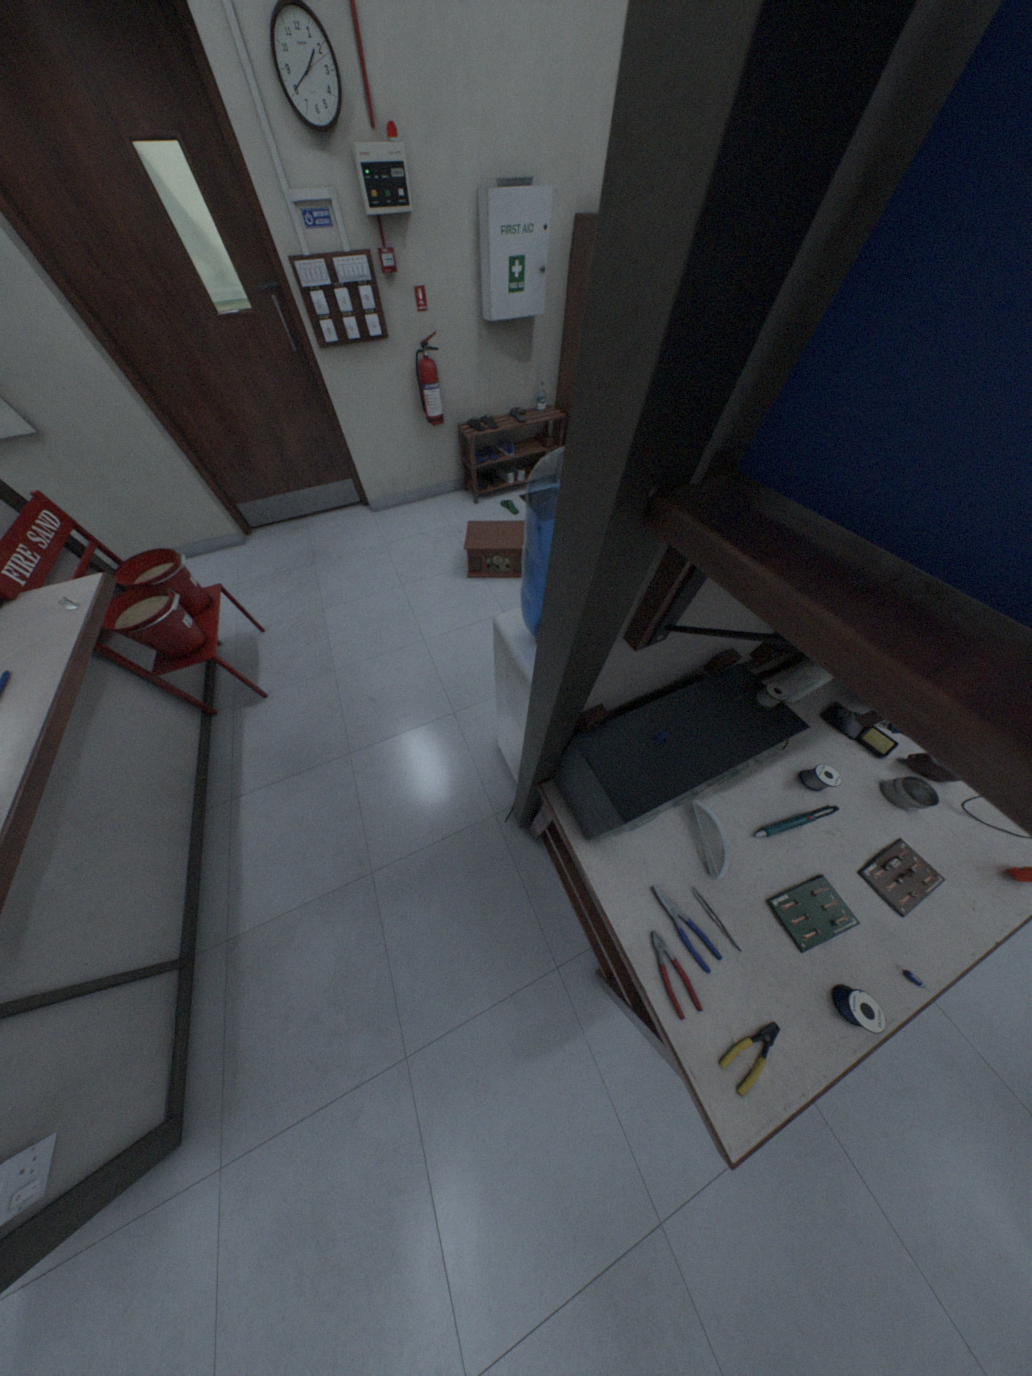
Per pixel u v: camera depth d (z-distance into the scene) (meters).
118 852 1.146
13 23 1.234
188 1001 1.164
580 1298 0.837
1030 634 0.125
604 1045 1.082
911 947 0.614
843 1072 0.532
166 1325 0.834
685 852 0.713
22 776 0.735
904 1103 0.995
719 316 0.137
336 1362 0.801
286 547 2.707
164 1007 1.108
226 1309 0.844
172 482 2.278
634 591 0.283
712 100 0.097
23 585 1.114
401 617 2.214
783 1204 0.904
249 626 2.212
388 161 1.624
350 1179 0.950
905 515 0.143
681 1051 0.550
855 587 0.148
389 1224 0.906
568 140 1.831
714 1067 0.539
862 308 0.134
